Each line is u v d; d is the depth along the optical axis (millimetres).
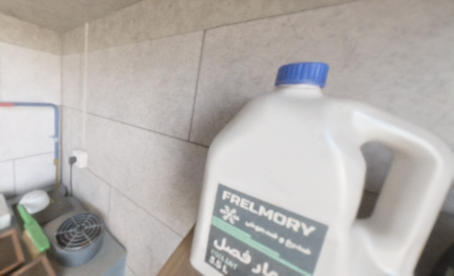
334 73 252
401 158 147
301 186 153
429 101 203
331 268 145
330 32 252
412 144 137
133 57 535
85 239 603
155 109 489
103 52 642
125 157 595
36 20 729
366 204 240
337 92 251
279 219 166
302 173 152
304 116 155
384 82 223
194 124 410
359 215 245
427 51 201
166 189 481
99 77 671
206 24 374
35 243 545
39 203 735
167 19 441
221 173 198
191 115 414
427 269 211
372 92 230
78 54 773
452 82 192
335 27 248
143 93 516
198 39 389
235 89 344
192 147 417
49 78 868
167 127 464
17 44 743
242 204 186
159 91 475
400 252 144
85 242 593
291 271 163
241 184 185
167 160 472
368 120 149
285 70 184
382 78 224
